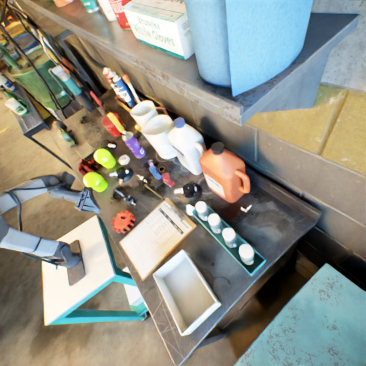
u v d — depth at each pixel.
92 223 1.068
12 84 2.998
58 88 2.319
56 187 0.878
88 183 1.114
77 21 0.786
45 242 0.829
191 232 0.890
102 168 1.294
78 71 1.712
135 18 0.491
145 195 1.077
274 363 0.600
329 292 0.642
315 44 0.338
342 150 0.518
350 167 0.535
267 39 0.282
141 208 1.039
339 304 0.624
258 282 1.334
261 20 0.264
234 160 0.745
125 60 0.543
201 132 1.098
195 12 0.291
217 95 0.325
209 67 0.338
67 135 1.476
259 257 0.761
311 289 0.655
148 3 0.470
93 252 0.974
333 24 0.349
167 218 0.957
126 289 1.434
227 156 0.741
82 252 0.992
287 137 0.623
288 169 0.725
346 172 0.555
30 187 0.797
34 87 2.272
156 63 0.471
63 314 0.890
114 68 1.631
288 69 0.328
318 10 0.379
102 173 1.269
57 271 0.978
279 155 0.709
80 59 2.574
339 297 0.631
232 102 0.306
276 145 0.685
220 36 0.290
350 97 0.426
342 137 0.494
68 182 0.951
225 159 0.738
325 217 0.763
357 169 0.525
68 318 0.931
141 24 0.486
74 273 0.935
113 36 0.624
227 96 0.339
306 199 0.771
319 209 0.755
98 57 1.801
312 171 0.643
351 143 0.489
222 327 1.273
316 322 0.617
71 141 1.524
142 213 1.021
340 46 0.387
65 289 0.919
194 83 0.387
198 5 0.280
